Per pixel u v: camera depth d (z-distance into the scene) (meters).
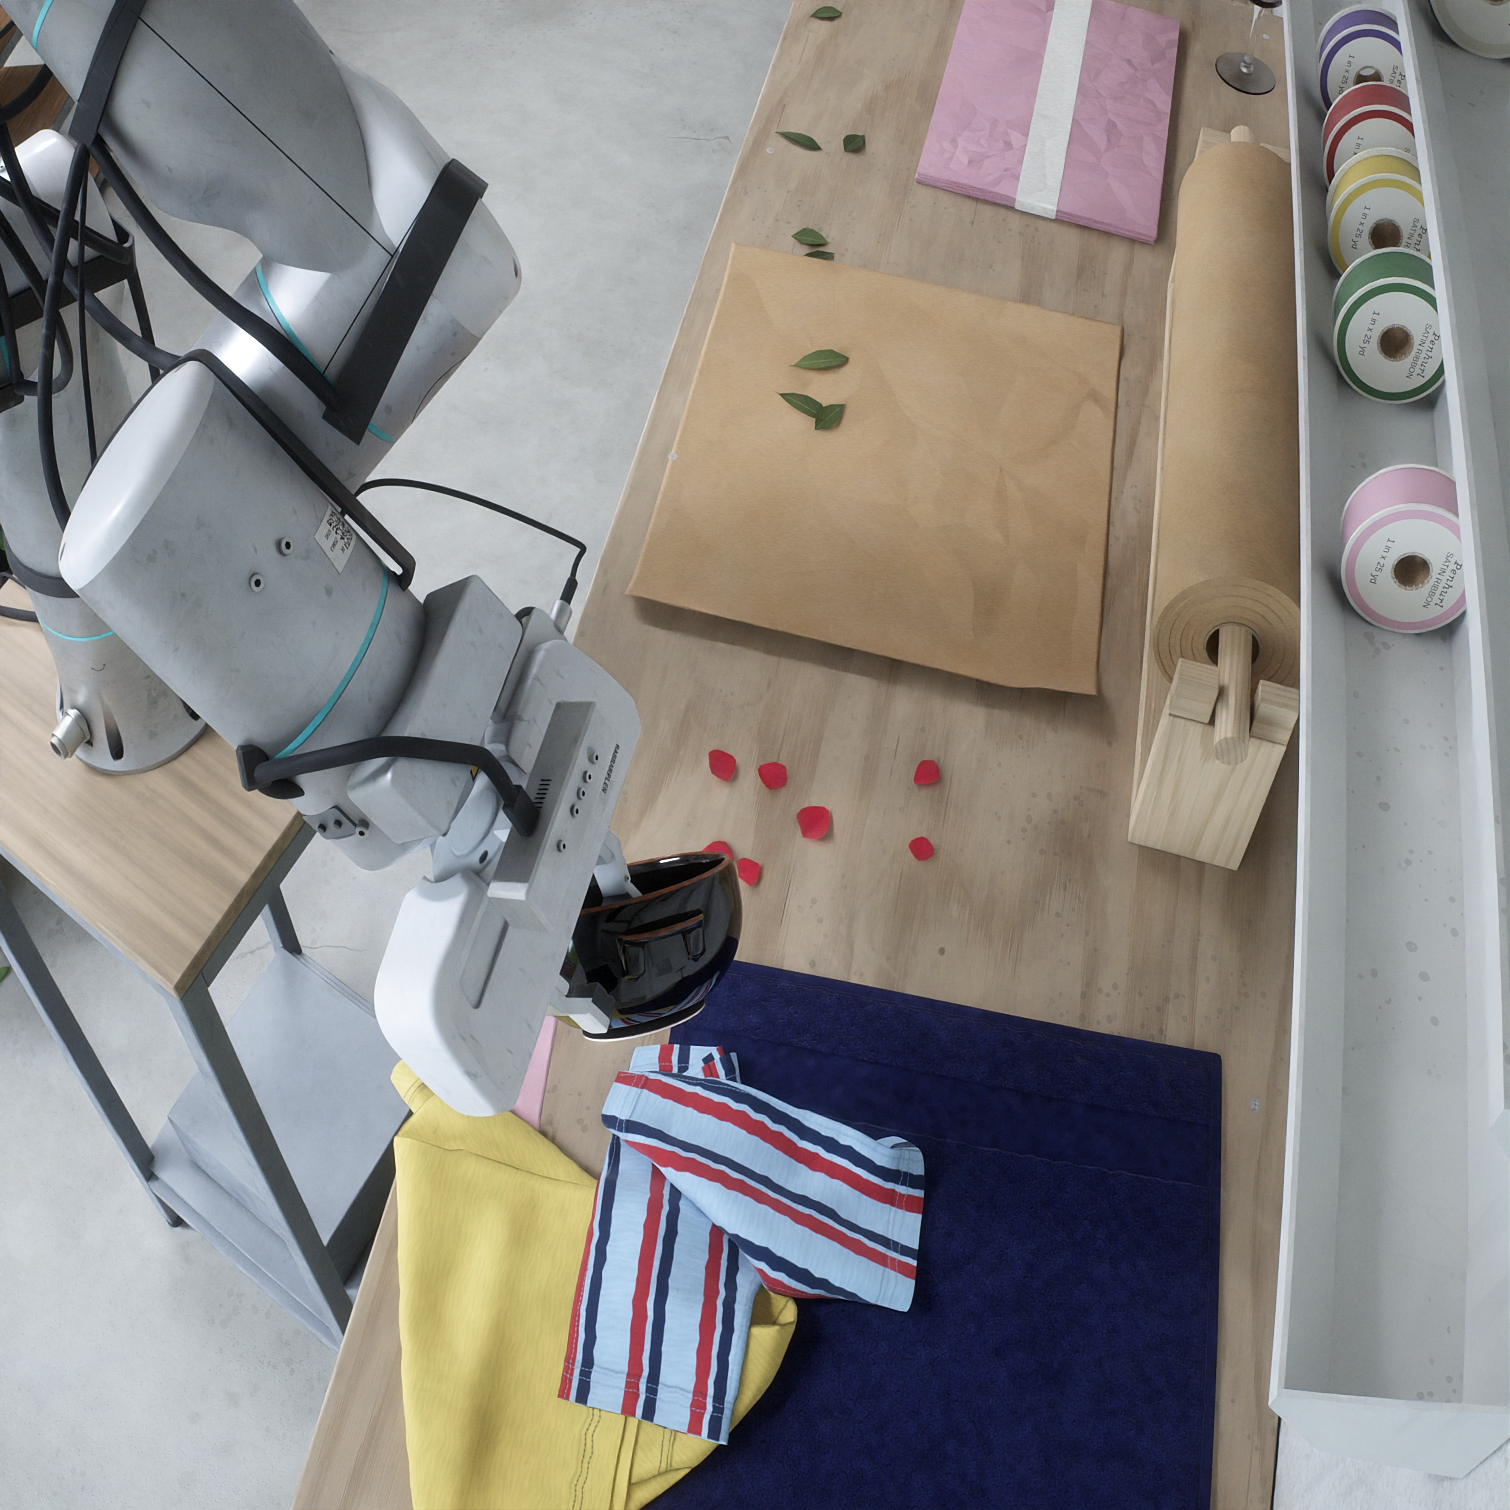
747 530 1.300
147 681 1.168
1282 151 1.326
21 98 0.743
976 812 1.151
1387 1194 0.668
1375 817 0.777
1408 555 0.830
